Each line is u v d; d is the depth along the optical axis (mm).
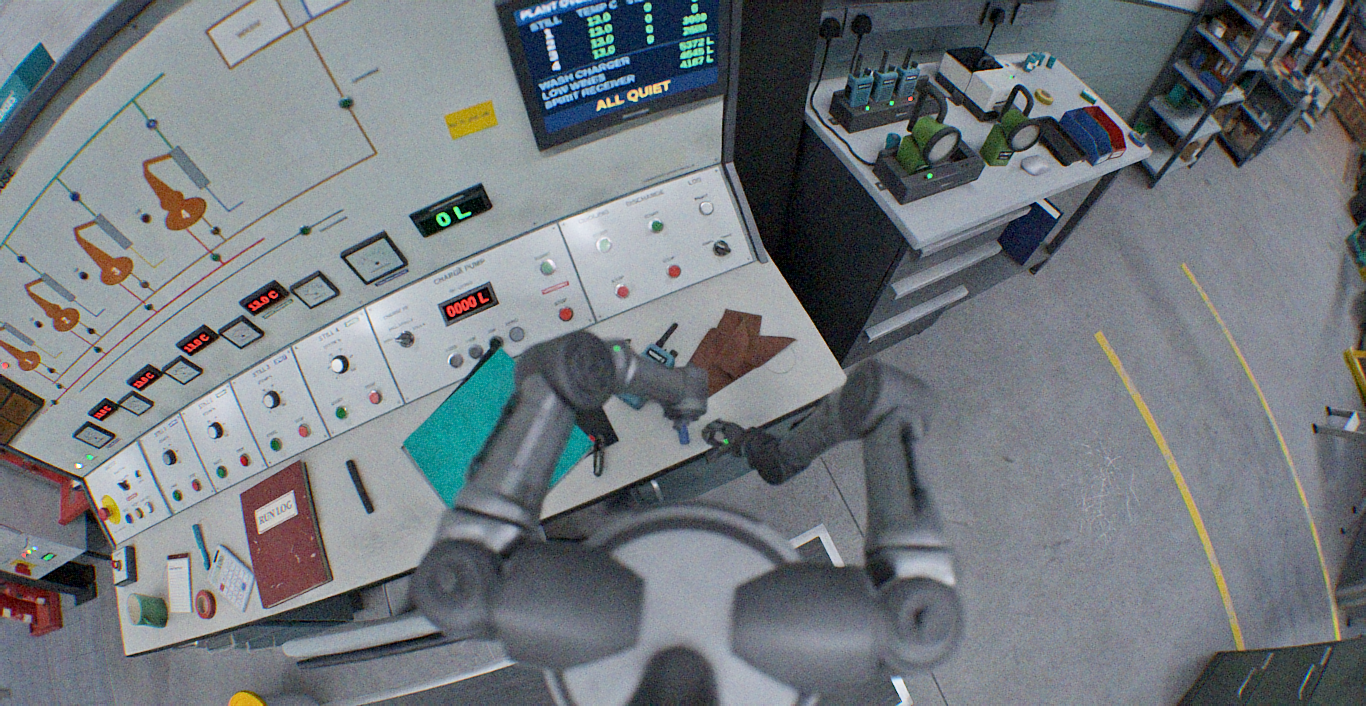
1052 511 1503
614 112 767
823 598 341
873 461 469
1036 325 1828
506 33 567
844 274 1348
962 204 1016
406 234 807
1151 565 1357
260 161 538
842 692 330
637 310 1020
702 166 998
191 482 831
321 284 783
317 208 662
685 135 904
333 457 899
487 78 634
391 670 1344
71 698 963
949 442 1641
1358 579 853
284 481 852
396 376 930
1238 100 1620
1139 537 1414
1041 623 1335
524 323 974
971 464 1602
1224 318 1818
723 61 757
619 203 981
